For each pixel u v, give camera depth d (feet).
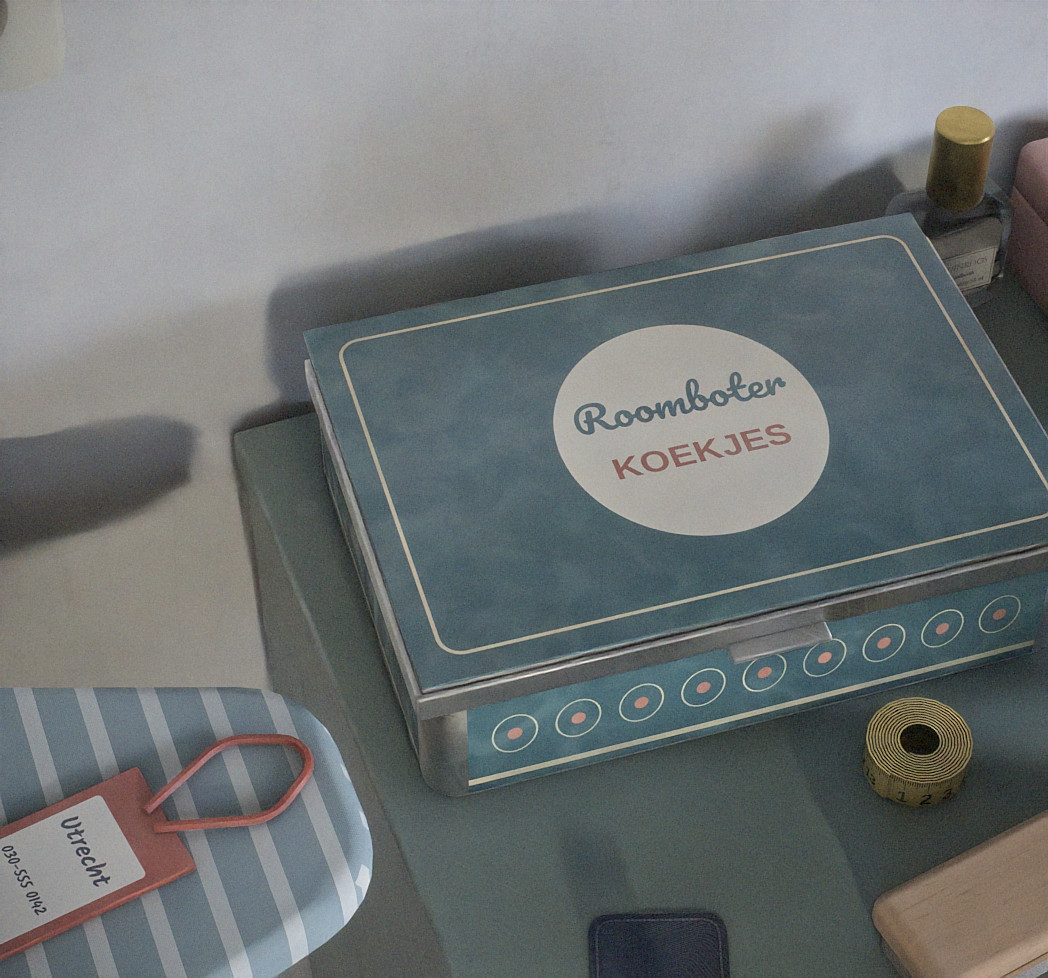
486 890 2.920
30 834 2.696
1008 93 3.642
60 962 2.595
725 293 3.286
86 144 3.013
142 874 2.669
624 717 2.985
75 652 3.693
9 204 3.029
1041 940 2.777
